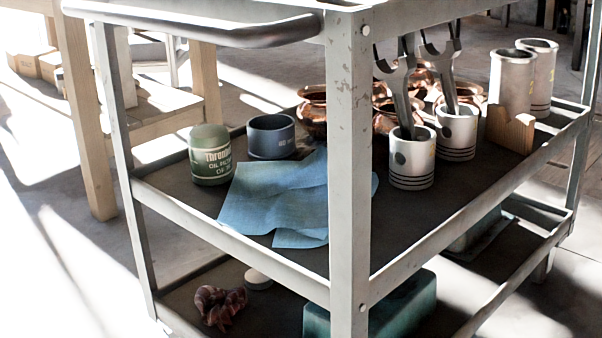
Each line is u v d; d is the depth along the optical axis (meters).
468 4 0.734
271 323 1.130
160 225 1.843
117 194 2.042
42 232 1.820
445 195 0.985
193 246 1.730
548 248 1.325
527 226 1.404
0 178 2.197
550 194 1.928
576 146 1.364
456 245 1.305
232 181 1.056
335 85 0.614
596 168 2.092
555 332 1.323
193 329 1.094
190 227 0.950
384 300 1.043
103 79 0.986
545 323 1.355
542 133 1.211
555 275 1.524
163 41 3.037
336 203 0.677
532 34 4.023
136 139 1.895
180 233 1.797
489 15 4.621
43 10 1.676
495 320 1.381
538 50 1.215
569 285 1.480
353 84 0.601
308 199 0.971
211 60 2.008
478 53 3.552
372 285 0.754
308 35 0.593
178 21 0.626
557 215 1.442
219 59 3.595
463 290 1.195
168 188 1.044
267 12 0.652
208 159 1.019
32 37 4.668
